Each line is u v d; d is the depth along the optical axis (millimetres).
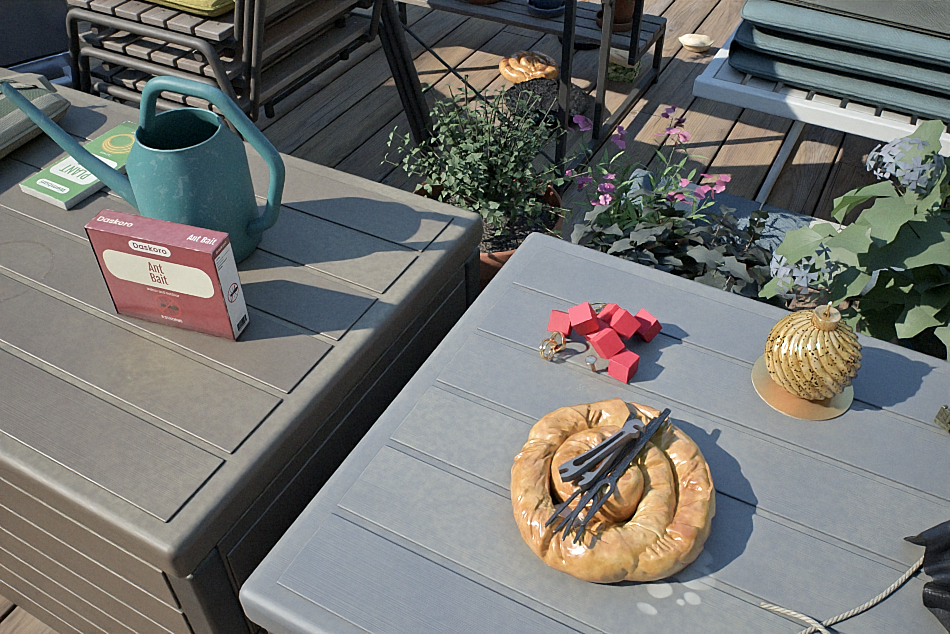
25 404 833
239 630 869
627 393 842
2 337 904
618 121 2333
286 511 878
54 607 1137
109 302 946
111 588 919
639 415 776
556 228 1557
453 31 2844
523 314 928
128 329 917
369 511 740
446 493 754
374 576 693
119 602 940
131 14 1515
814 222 1818
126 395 842
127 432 806
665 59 2686
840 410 821
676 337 901
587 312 861
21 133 1159
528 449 745
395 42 1874
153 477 767
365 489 757
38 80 1353
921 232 1134
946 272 1192
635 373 862
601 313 898
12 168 1154
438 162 1523
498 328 912
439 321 1077
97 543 836
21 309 938
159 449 791
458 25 2885
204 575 777
